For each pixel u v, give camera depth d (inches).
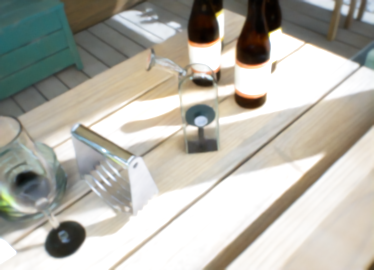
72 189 22.16
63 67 87.77
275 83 27.46
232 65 29.63
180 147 23.74
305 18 98.61
